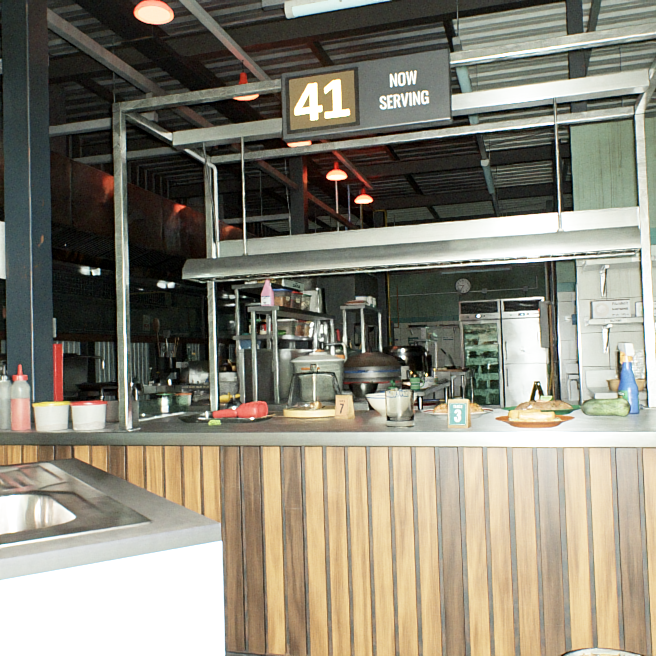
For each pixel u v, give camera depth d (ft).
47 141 10.456
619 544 5.797
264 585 6.651
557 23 17.438
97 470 5.623
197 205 31.037
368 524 6.370
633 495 5.752
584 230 6.986
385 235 8.747
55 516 4.388
